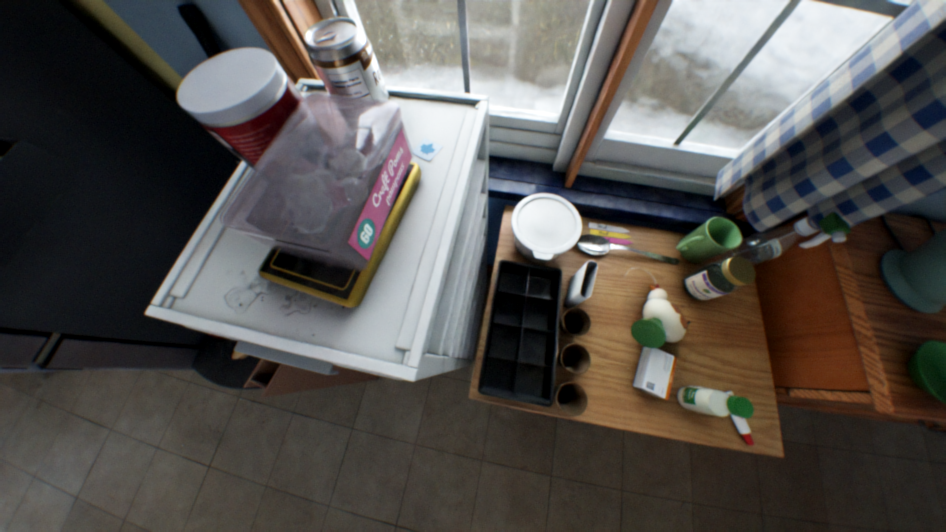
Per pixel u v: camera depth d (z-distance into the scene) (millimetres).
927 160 301
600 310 581
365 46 248
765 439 476
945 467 963
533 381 528
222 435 1100
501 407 1128
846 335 437
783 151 404
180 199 622
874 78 288
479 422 1108
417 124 357
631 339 556
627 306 583
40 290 423
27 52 364
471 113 357
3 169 337
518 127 615
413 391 1159
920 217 473
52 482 1022
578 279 527
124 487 1022
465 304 555
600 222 666
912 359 362
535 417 1110
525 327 521
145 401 1153
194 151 633
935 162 294
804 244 452
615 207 629
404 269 277
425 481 1031
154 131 548
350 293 245
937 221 487
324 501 1008
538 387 523
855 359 418
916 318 400
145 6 408
